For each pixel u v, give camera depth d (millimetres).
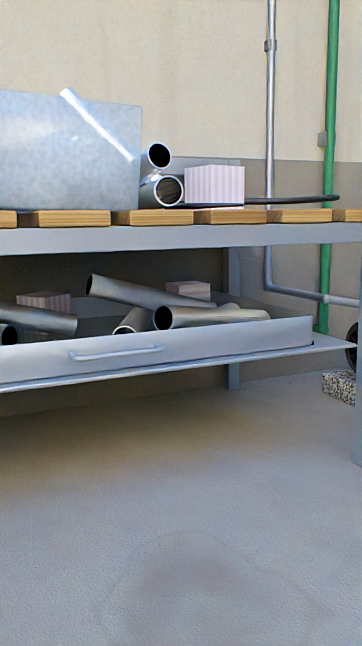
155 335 755
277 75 1283
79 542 701
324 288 1392
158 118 1188
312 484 846
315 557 663
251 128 1280
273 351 838
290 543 692
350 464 912
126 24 1128
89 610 578
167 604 585
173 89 1190
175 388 1316
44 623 560
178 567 648
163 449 984
